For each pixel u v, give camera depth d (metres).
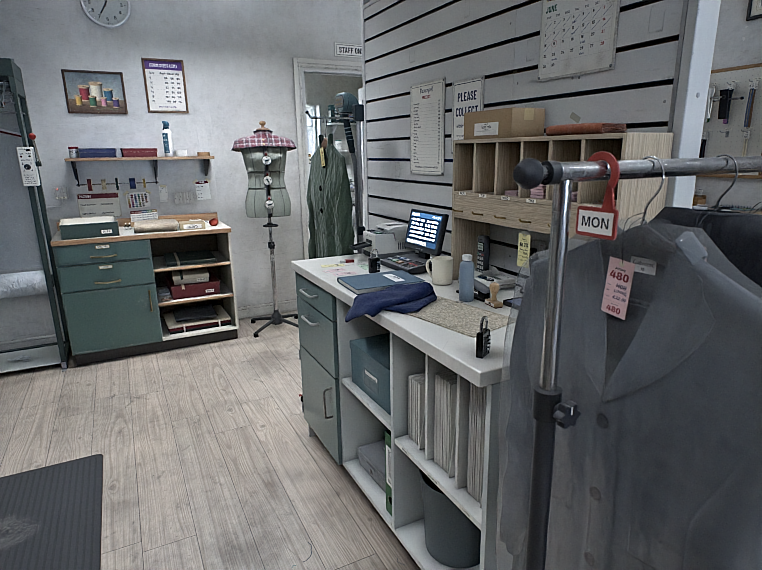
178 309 4.044
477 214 1.730
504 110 1.608
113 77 3.630
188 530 1.951
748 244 0.822
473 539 1.570
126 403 2.954
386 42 2.510
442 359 1.276
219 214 4.172
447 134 2.158
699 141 1.312
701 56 1.244
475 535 1.568
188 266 3.655
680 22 1.245
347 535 1.914
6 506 2.092
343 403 2.095
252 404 2.921
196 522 1.993
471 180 1.894
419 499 1.796
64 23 3.443
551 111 1.640
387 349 1.901
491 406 1.183
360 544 1.869
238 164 4.154
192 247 4.122
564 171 0.688
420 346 1.367
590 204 1.351
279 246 4.462
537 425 0.798
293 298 4.628
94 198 3.744
